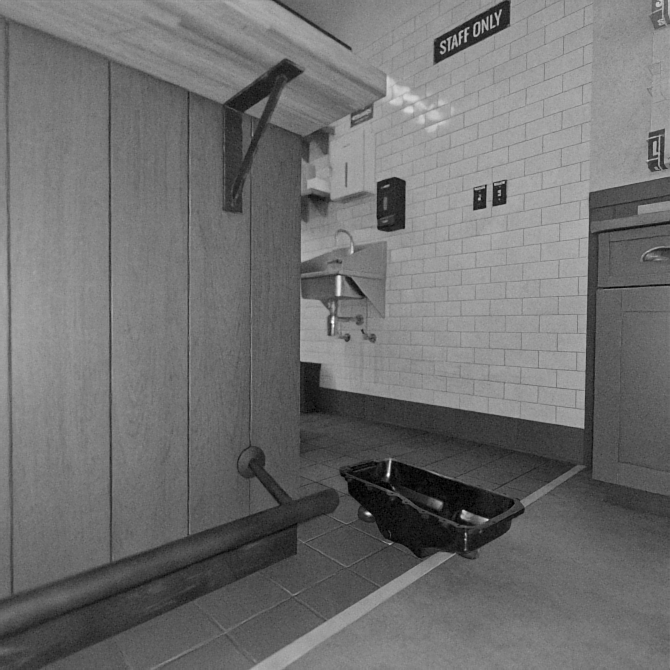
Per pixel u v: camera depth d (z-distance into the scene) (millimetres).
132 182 778
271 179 984
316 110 922
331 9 2863
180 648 754
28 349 678
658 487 1259
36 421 687
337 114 939
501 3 2022
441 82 2263
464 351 2182
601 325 1360
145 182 794
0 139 648
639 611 864
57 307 703
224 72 788
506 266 2021
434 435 2274
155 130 804
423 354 2361
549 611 861
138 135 783
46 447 697
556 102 1855
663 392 1254
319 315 2980
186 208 848
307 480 1589
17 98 661
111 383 763
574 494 1474
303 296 2550
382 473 1374
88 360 736
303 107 910
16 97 660
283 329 1017
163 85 812
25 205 671
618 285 1326
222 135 898
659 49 1595
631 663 729
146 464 806
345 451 1965
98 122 738
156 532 822
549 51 1874
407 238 2432
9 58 653
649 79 1618
